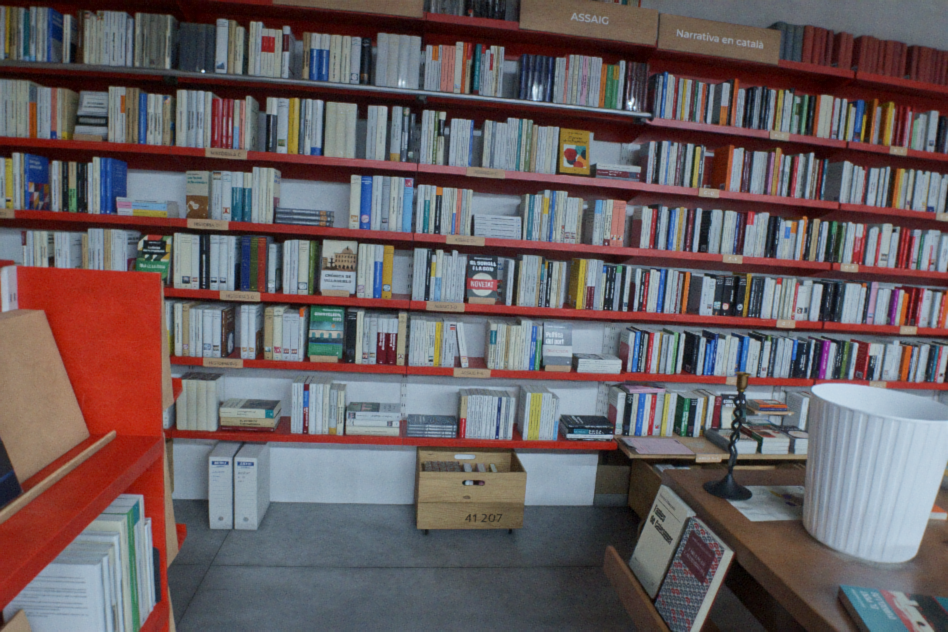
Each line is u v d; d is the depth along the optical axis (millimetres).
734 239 2860
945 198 2976
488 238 2661
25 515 855
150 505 1240
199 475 2944
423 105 2795
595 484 3197
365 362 2698
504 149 2633
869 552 1046
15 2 2516
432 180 2854
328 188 2817
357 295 2657
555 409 2842
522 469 2825
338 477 3030
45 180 2542
